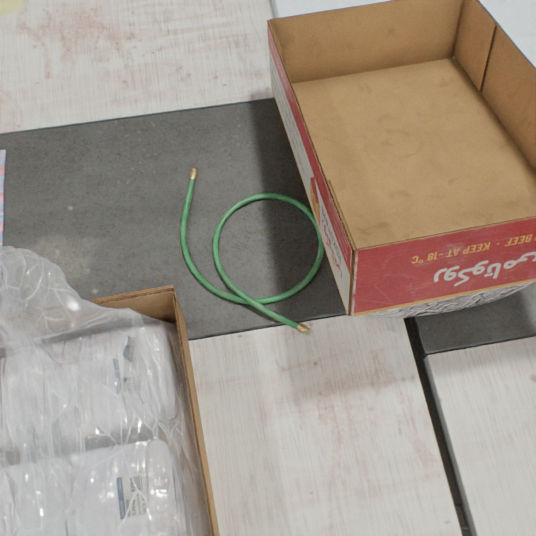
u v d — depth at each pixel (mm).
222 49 1371
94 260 1172
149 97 1317
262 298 1141
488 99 1197
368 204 1047
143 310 1033
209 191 1235
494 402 1091
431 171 1090
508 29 1359
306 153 993
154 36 1380
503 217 1011
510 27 1362
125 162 1255
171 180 1242
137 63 1350
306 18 1178
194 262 1176
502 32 1098
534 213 1012
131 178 1241
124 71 1341
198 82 1335
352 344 1124
